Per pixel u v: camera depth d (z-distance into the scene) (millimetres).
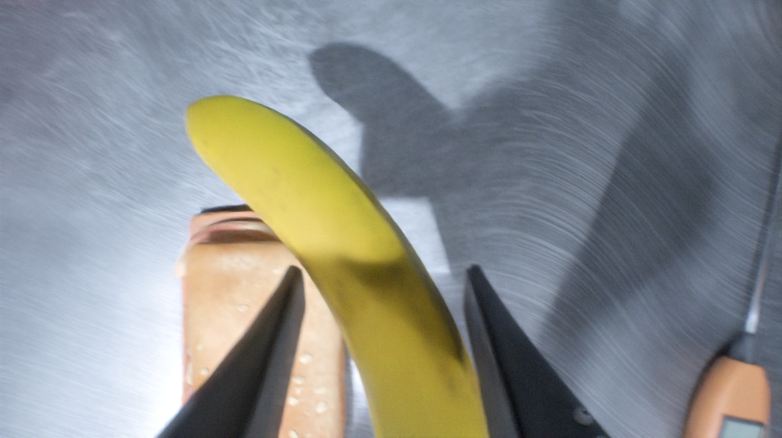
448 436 127
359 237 138
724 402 266
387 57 276
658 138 281
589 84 279
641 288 284
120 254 276
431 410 128
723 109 282
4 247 274
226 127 148
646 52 279
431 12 276
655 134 281
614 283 284
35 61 271
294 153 144
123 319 277
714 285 285
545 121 279
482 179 280
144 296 277
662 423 287
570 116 280
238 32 273
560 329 284
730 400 266
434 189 279
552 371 104
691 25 279
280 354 117
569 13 277
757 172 283
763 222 285
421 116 277
